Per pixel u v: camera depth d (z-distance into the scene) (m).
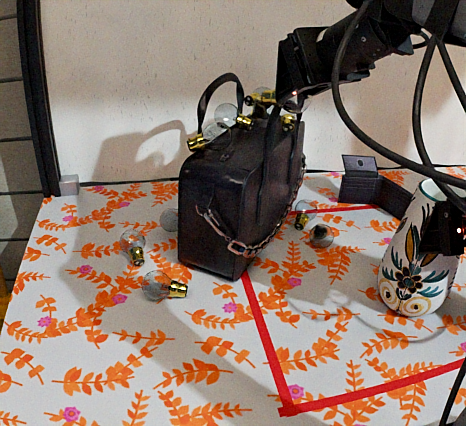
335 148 1.001
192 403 0.476
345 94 0.928
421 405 0.467
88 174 0.930
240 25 0.813
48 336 0.548
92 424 0.436
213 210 0.615
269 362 0.536
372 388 0.497
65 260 0.696
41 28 0.712
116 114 0.864
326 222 0.833
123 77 0.825
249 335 0.577
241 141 0.683
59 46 0.757
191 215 0.638
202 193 0.612
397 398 0.480
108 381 0.494
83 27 0.755
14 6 0.790
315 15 0.827
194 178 0.609
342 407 0.473
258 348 0.557
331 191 0.943
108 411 0.455
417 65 0.924
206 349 0.552
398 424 0.445
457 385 0.268
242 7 0.793
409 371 0.518
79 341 0.547
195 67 0.839
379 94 0.964
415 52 0.905
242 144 0.673
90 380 0.492
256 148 0.664
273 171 0.679
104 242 0.747
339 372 0.522
